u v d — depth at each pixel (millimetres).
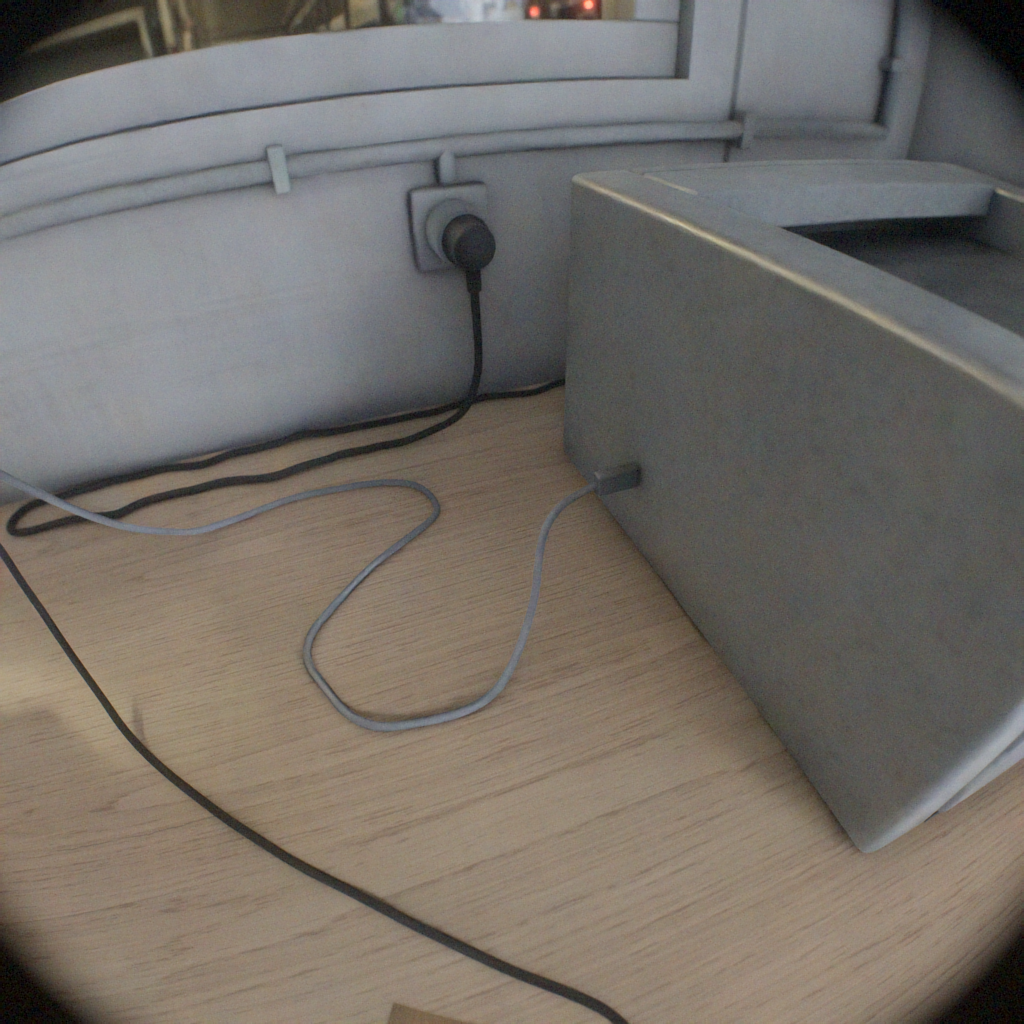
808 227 390
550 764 288
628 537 411
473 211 418
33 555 417
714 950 221
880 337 179
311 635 349
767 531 261
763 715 299
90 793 277
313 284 463
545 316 552
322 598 377
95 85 340
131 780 283
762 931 225
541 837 261
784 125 488
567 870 250
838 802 252
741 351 247
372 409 551
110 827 264
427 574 390
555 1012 208
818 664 247
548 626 354
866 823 235
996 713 166
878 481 195
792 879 240
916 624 192
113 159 359
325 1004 210
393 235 460
